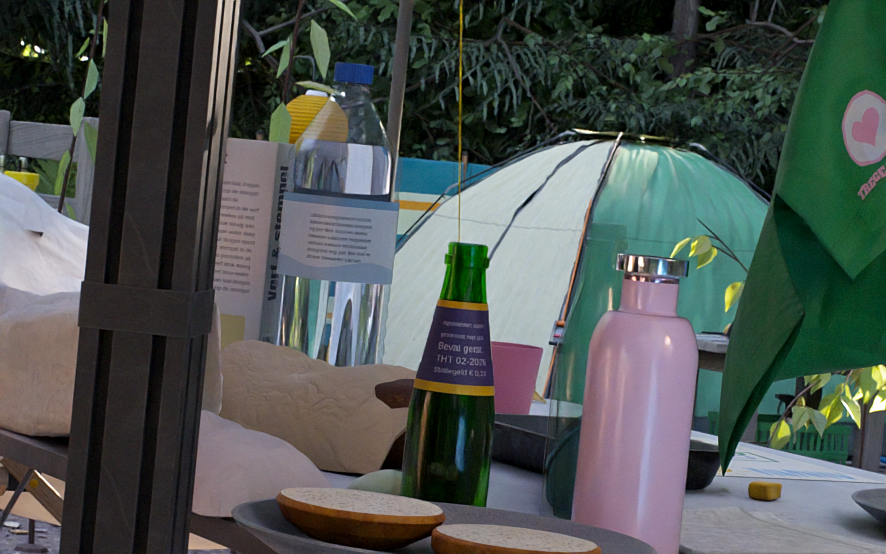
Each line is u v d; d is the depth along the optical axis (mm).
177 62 1441
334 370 2011
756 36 17313
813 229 1817
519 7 16436
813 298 1893
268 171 2489
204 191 1461
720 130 15848
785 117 16792
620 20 17506
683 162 10078
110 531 1455
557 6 16909
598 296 9444
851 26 1837
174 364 1447
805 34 17147
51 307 2041
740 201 10076
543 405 2770
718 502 2035
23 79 22435
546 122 17460
